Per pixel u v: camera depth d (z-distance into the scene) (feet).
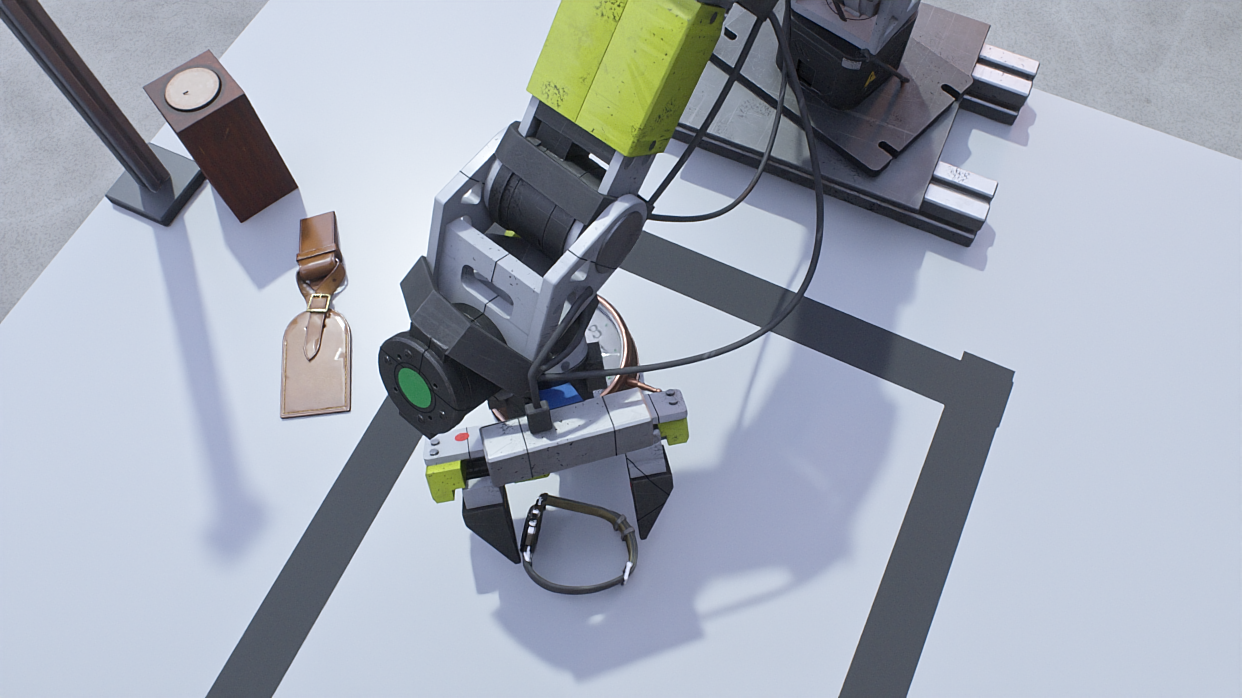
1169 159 2.488
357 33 2.701
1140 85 6.096
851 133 2.306
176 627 1.985
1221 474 2.111
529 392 1.734
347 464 2.139
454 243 1.537
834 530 2.065
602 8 1.374
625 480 2.119
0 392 2.224
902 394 2.203
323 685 1.934
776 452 2.144
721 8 1.368
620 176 1.465
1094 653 1.947
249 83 2.625
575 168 1.490
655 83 1.364
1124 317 2.285
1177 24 6.325
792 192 2.450
